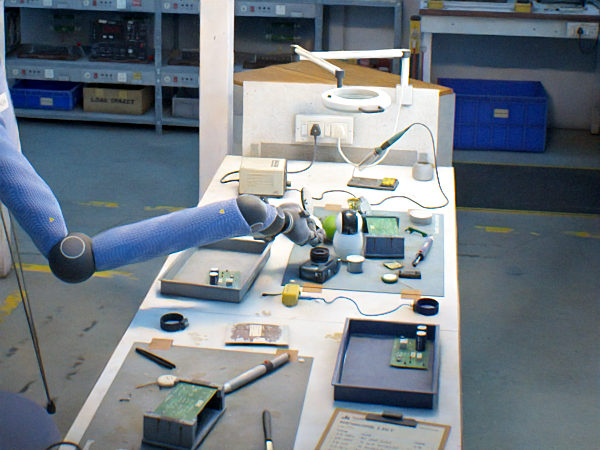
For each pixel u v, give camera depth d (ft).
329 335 9.076
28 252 17.704
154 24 24.953
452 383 8.311
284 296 9.606
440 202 11.966
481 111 22.439
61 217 9.399
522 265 17.144
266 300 9.709
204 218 9.443
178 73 23.363
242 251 10.680
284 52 24.820
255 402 8.069
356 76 17.325
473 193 20.161
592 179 20.810
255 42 24.900
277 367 8.563
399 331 8.992
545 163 21.774
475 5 21.712
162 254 9.426
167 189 20.478
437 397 8.120
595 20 21.090
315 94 13.144
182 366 8.583
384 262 10.453
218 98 13.610
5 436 11.493
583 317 15.410
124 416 7.887
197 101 23.661
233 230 9.472
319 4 22.567
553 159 22.002
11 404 12.106
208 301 9.694
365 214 11.057
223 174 12.855
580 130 23.833
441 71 24.263
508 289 16.327
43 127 24.137
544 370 14.009
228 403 8.057
